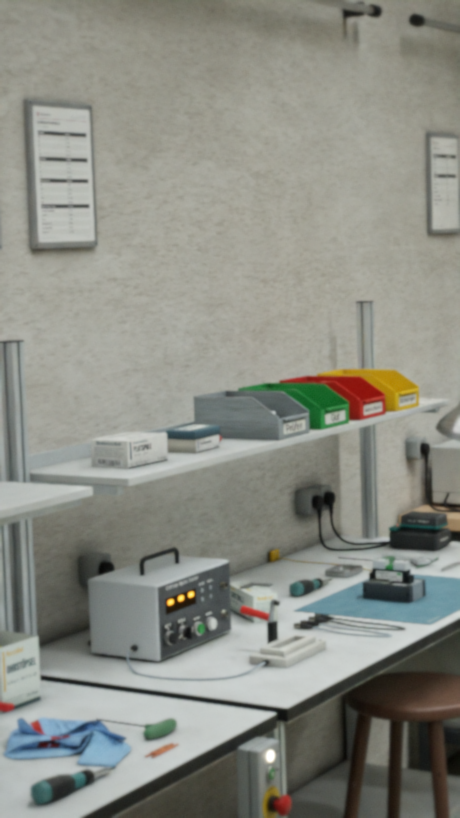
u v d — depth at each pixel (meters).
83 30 3.837
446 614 3.913
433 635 3.766
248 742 3.066
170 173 4.160
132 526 4.055
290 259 4.692
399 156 5.275
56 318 3.776
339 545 4.829
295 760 4.789
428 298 5.489
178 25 4.174
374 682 3.954
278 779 3.079
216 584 3.738
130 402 4.035
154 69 4.088
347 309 4.997
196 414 4.026
